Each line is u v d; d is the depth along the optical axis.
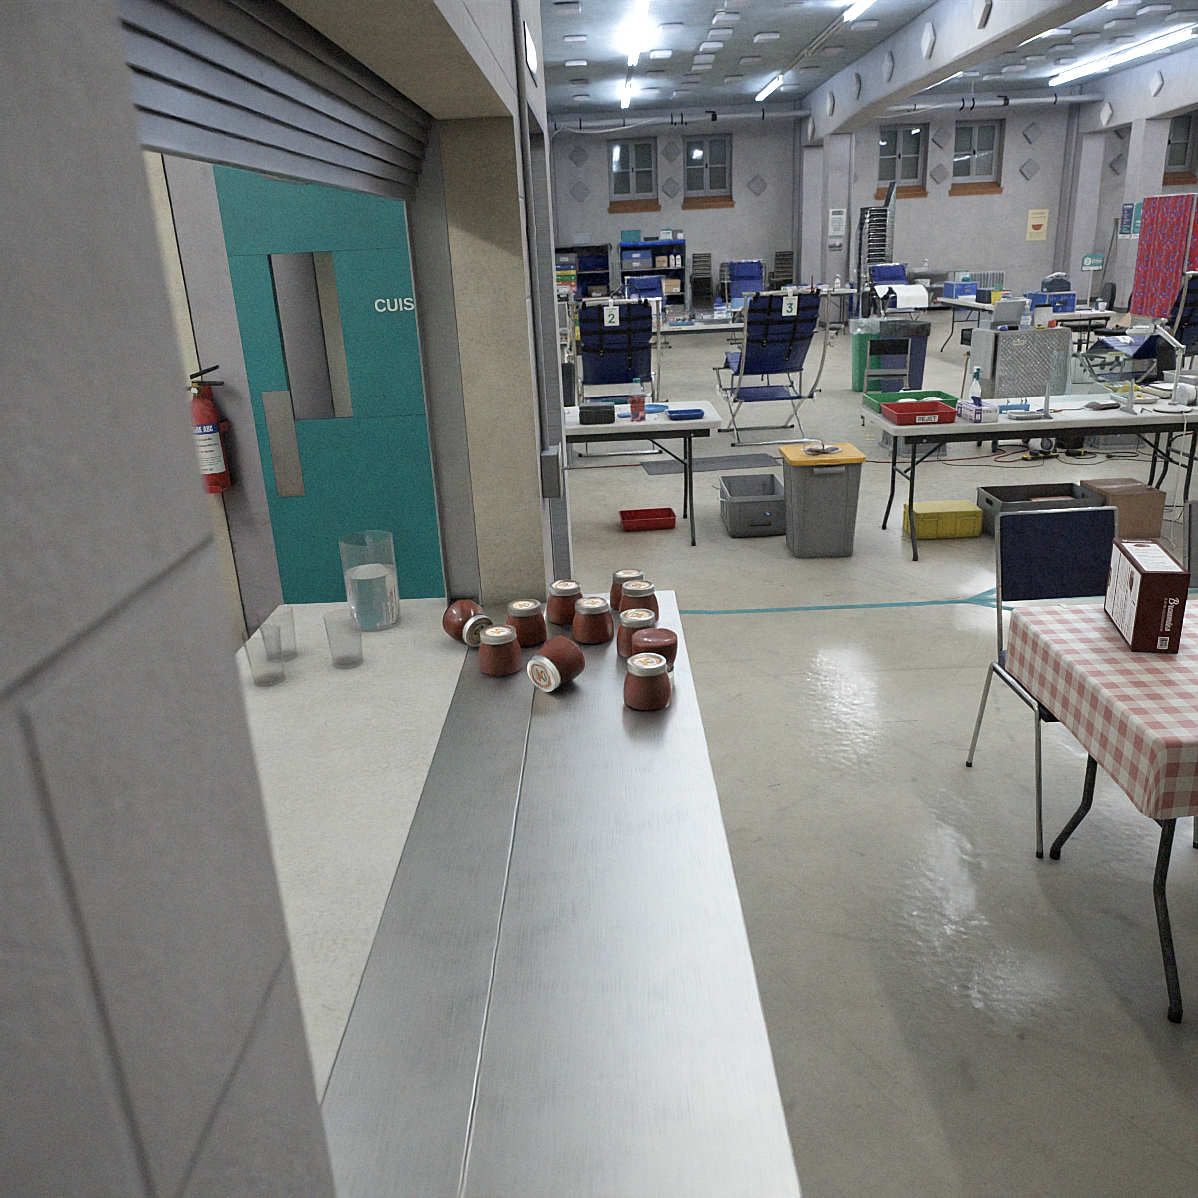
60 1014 0.281
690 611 4.852
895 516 6.270
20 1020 0.263
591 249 19.869
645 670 1.741
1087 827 2.977
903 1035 2.246
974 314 19.776
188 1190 0.356
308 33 1.181
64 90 0.305
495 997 1.112
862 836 2.989
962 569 5.249
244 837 0.422
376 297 3.169
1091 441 7.880
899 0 11.600
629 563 5.621
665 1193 0.873
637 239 19.362
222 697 0.406
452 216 2.045
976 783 3.240
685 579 5.311
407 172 1.948
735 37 13.286
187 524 0.380
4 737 0.261
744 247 20.963
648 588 2.138
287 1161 0.457
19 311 0.277
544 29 12.192
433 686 1.912
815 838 2.991
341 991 1.132
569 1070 1.008
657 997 1.100
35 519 0.280
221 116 0.991
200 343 3.445
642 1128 0.939
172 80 0.879
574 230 20.855
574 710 1.784
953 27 11.293
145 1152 0.326
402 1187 0.892
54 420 0.292
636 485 7.396
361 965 1.172
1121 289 18.506
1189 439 7.979
